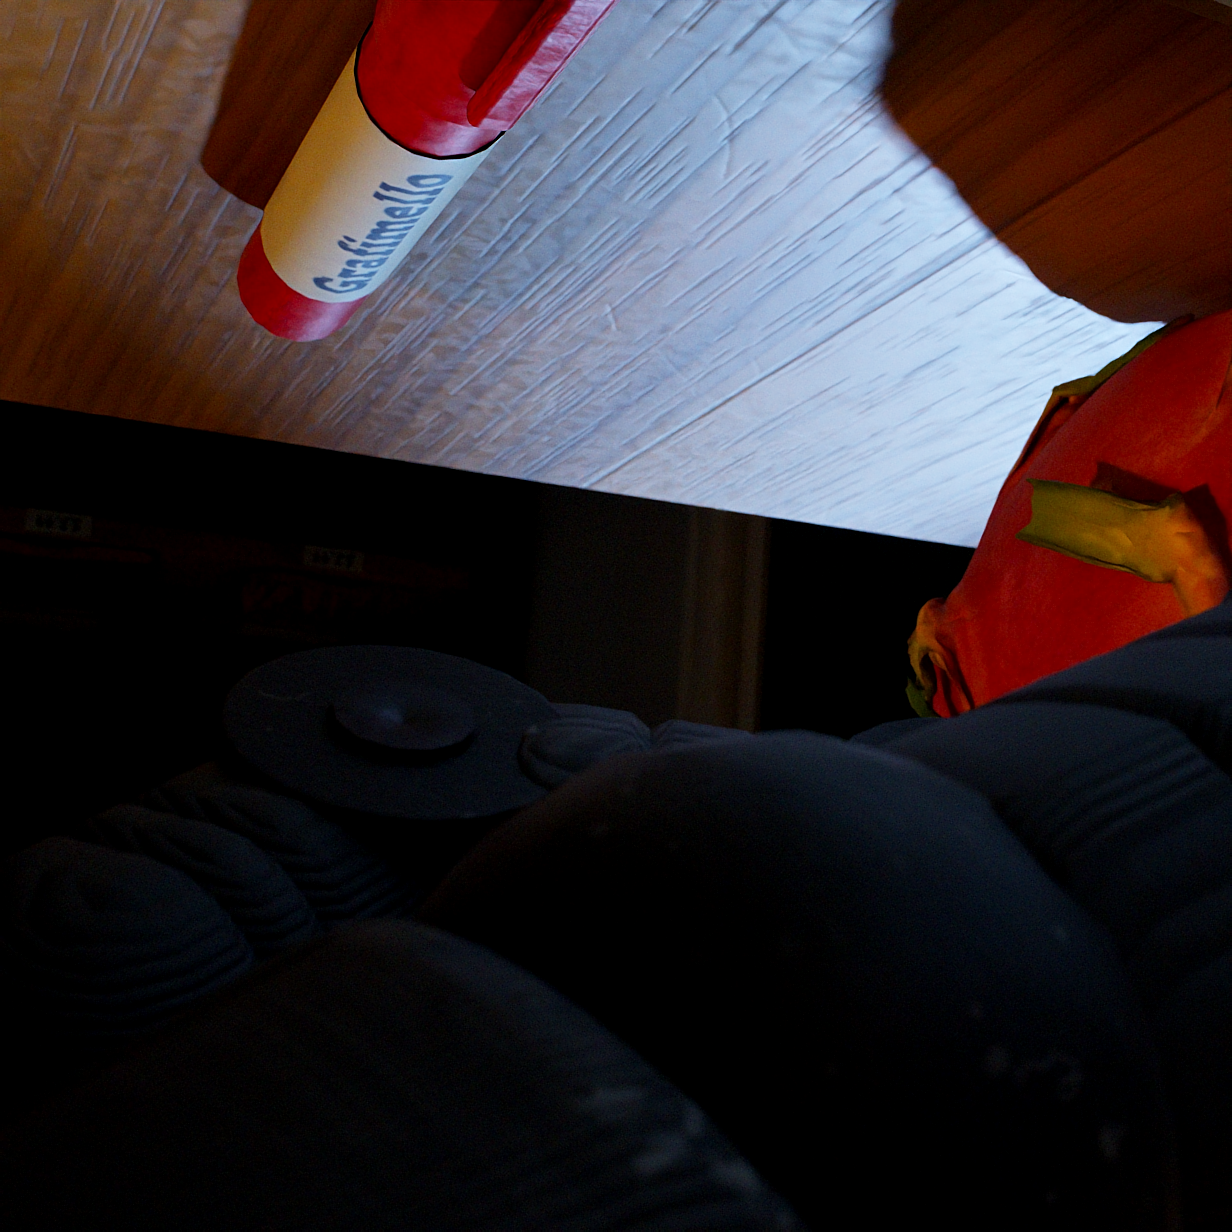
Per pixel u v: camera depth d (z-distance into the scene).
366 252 0.233
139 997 0.079
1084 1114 0.057
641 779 0.059
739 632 1.548
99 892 0.081
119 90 0.236
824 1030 0.053
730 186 0.256
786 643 1.484
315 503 2.175
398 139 0.204
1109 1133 0.057
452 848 0.091
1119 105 0.231
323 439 0.369
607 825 0.058
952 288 0.287
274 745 0.092
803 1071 0.053
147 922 0.081
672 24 0.216
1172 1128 0.060
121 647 2.073
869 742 0.103
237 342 0.319
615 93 0.232
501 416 0.352
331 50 0.225
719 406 0.342
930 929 0.056
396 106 0.198
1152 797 0.063
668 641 1.669
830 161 0.248
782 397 0.336
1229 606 0.078
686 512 1.670
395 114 0.200
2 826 2.003
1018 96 0.229
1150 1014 0.061
